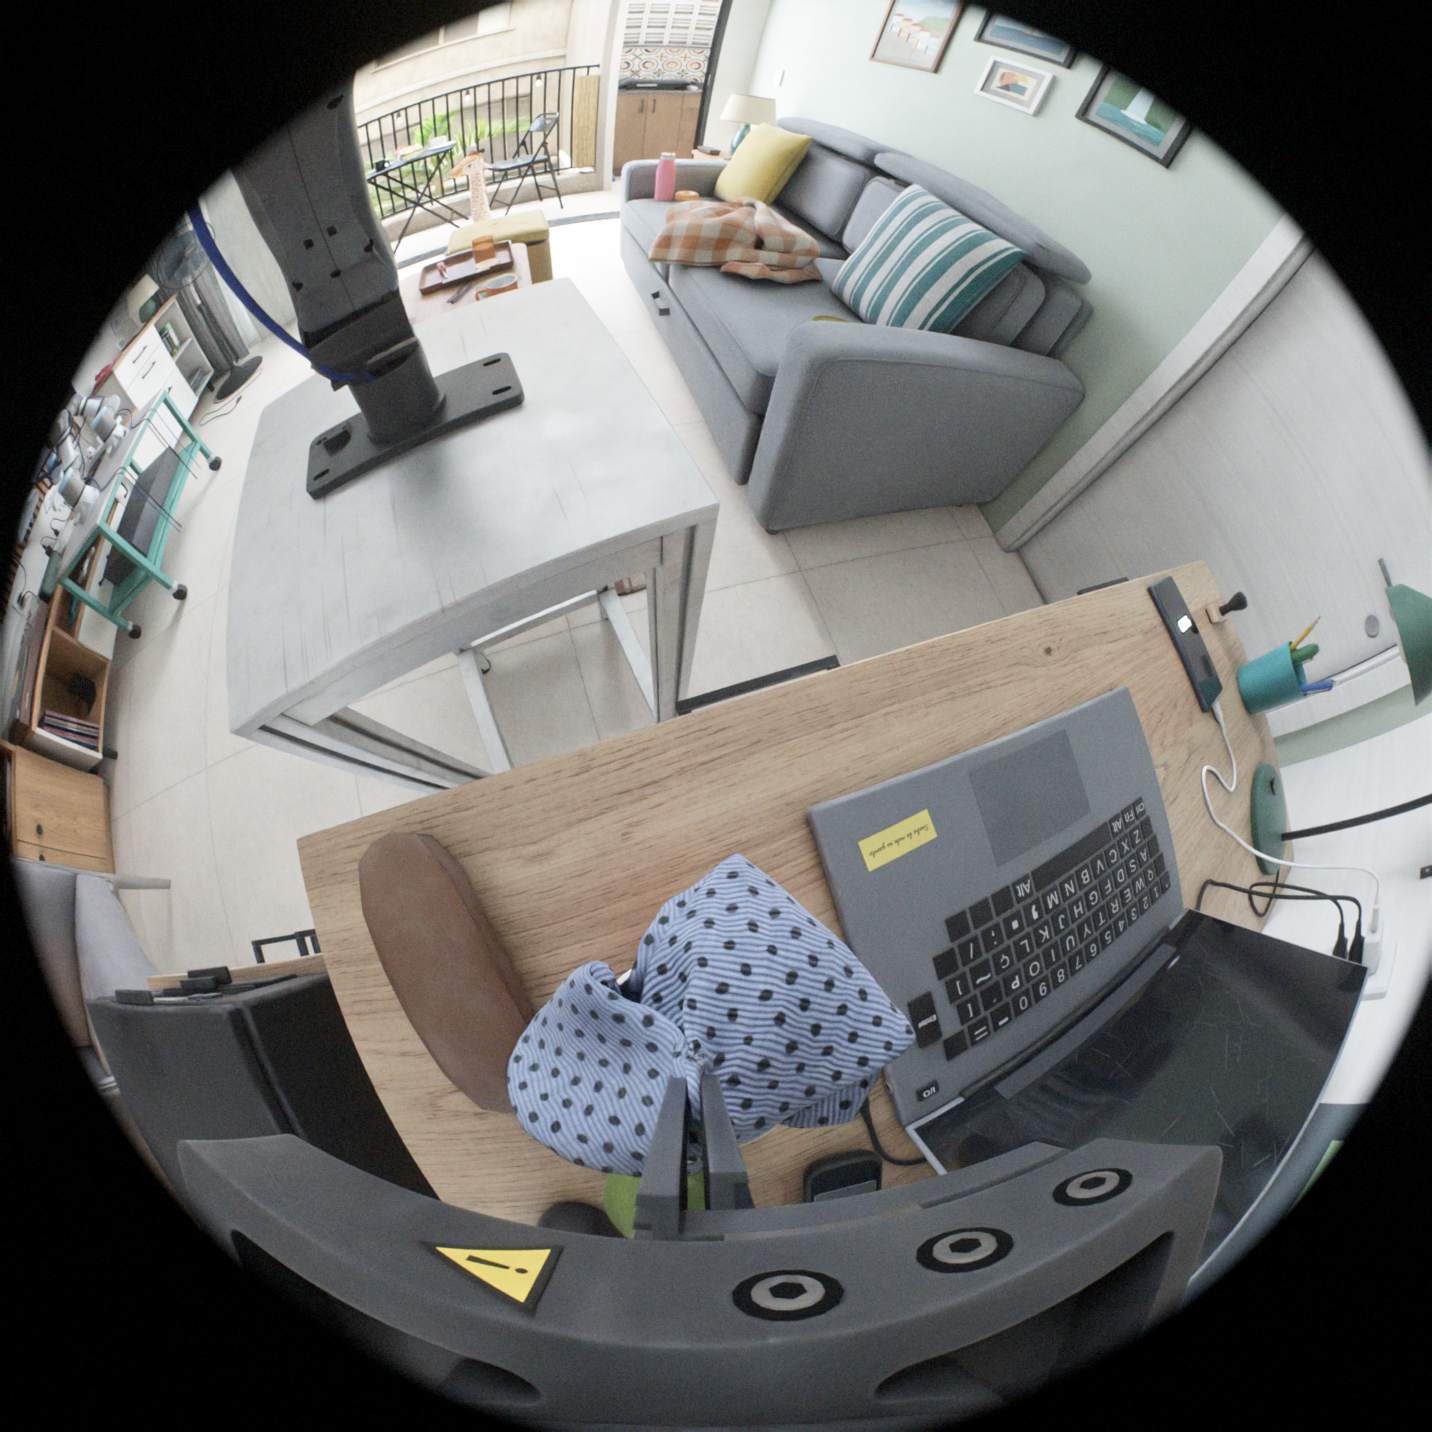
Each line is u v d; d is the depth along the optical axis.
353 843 0.219
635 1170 0.092
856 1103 0.120
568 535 0.261
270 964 0.272
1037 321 0.742
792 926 0.133
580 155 1.596
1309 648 0.278
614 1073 0.112
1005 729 0.305
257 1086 0.125
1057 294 0.649
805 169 0.902
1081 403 0.870
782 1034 0.113
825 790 0.274
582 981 0.123
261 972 0.266
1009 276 0.647
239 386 1.123
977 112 0.451
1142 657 0.357
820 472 0.921
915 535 1.302
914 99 0.550
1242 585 0.661
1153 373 0.626
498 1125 0.188
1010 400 0.806
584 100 1.121
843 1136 0.215
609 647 1.061
